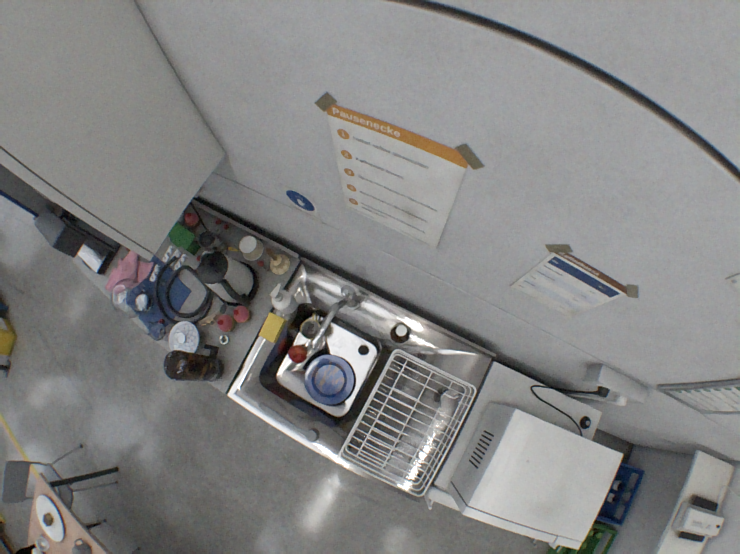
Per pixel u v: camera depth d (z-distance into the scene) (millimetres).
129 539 1537
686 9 110
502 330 932
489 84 267
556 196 355
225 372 1106
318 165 574
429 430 1060
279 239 1277
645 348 554
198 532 1621
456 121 332
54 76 254
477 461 916
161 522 1617
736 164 172
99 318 2039
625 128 225
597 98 218
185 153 596
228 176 868
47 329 1990
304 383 1232
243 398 1080
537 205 388
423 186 480
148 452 1770
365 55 299
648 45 151
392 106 356
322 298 1192
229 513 1683
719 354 405
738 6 79
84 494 1604
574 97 231
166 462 1759
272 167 674
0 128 210
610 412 1231
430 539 1668
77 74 288
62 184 355
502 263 575
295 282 1208
